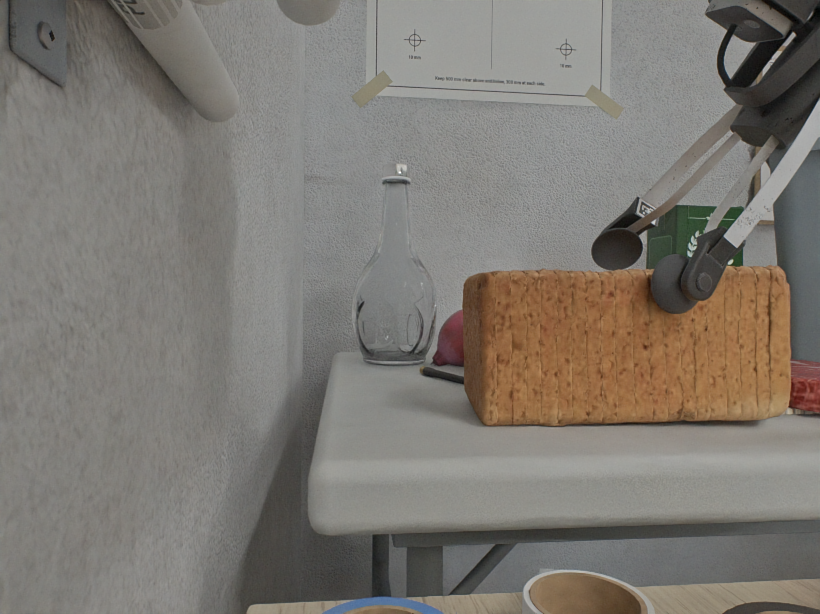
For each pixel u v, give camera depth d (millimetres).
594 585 227
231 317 355
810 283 651
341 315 958
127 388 186
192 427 266
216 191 311
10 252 120
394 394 523
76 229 150
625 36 1000
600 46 993
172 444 235
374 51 951
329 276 954
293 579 818
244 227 397
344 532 307
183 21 173
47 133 135
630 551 1023
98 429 164
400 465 312
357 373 662
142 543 201
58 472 141
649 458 329
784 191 665
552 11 982
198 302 275
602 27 992
